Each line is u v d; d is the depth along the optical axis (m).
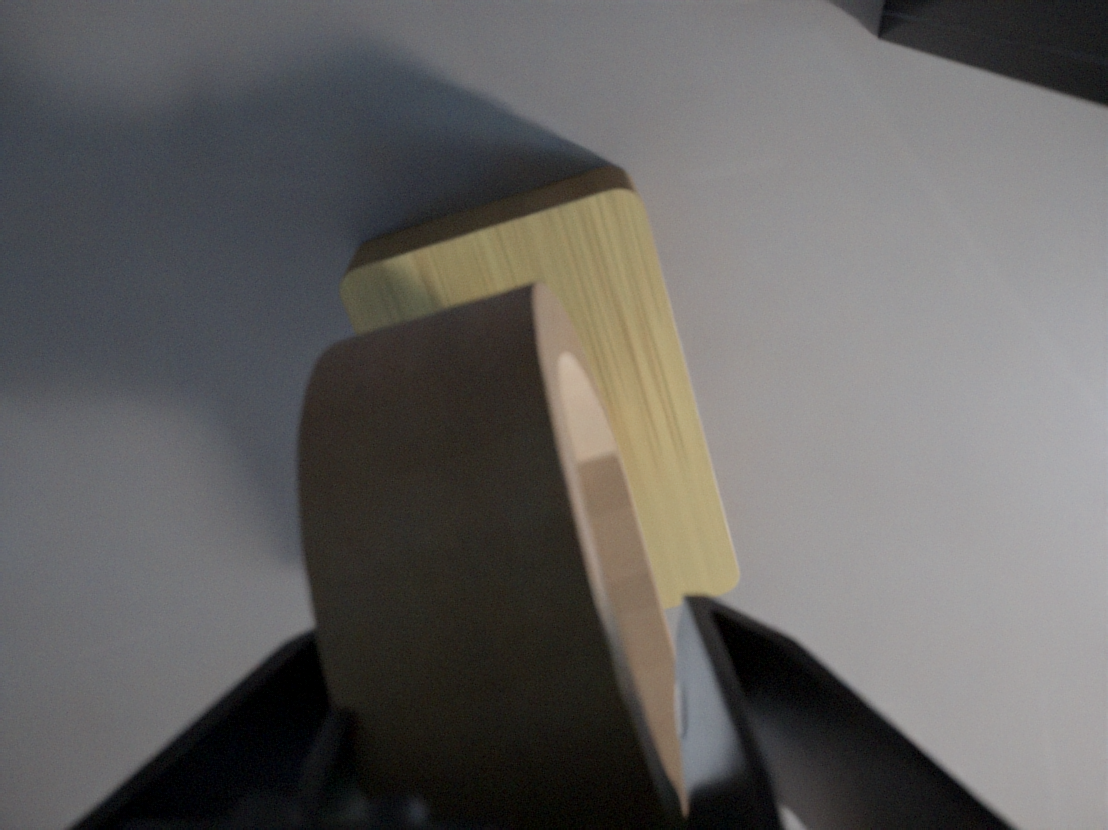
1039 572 0.270
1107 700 0.294
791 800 0.114
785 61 0.203
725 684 0.096
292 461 0.245
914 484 0.255
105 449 0.241
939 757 0.303
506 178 0.213
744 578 0.267
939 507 0.259
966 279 0.228
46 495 0.247
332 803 0.082
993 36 0.153
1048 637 0.282
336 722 0.089
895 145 0.213
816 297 0.229
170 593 0.263
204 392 0.235
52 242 0.216
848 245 0.223
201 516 0.252
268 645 0.273
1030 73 0.142
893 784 0.097
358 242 0.219
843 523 0.260
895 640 0.280
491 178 0.213
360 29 0.198
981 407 0.245
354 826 0.057
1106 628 0.281
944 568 0.268
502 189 0.214
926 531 0.262
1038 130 0.212
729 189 0.216
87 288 0.221
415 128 0.207
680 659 0.121
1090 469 0.255
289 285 0.223
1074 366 0.240
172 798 0.095
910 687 0.289
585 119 0.208
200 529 0.253
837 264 0.225
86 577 0.259
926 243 0.224
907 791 0.095
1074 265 0.227
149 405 0.236
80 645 0.270
